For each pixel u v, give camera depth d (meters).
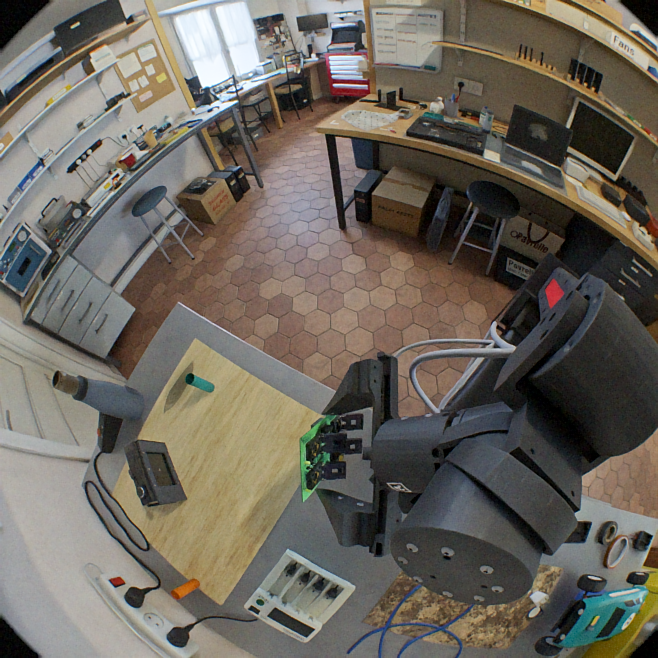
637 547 0.162
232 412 0.456
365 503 0.201
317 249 1.748
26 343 0.724
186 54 1.477
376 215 1.688
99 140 1.046
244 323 1.572
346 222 1.830
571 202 0.721
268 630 0.266
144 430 0.455
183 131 1.229
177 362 0.516
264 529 0.361
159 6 0.629
